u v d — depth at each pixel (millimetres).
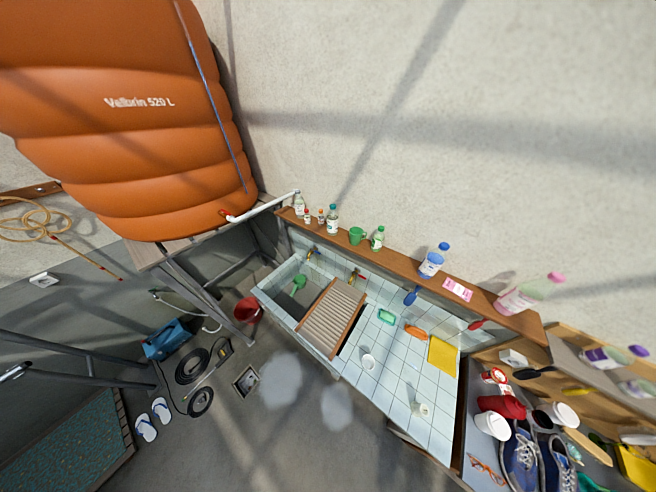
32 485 922
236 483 1006
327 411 1274
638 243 345
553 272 432
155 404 1275
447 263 683
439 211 586
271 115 800
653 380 439
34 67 374
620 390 431
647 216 318
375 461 1080
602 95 280
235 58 731
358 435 1174
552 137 345
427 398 781
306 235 1272
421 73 416
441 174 519
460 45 352
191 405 1286
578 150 333
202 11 688
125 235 747
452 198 538
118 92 460
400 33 396
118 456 1038
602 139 306
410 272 707
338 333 994
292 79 632
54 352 1046
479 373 837
